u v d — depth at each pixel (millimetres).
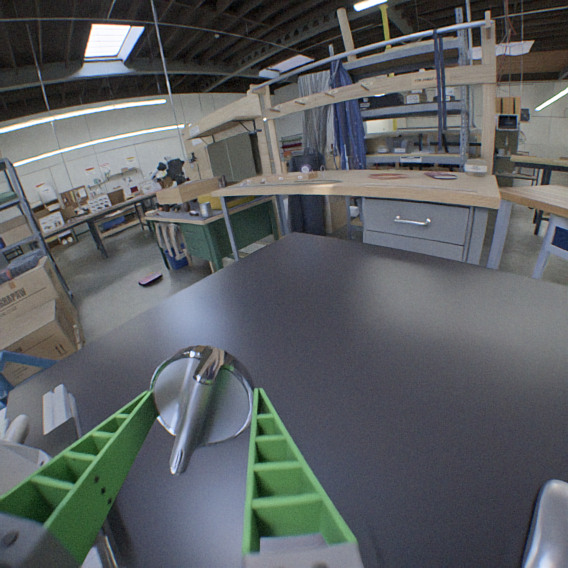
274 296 540
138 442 94
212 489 213
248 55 6772
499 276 451
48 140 5717
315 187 1049
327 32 5614
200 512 191
